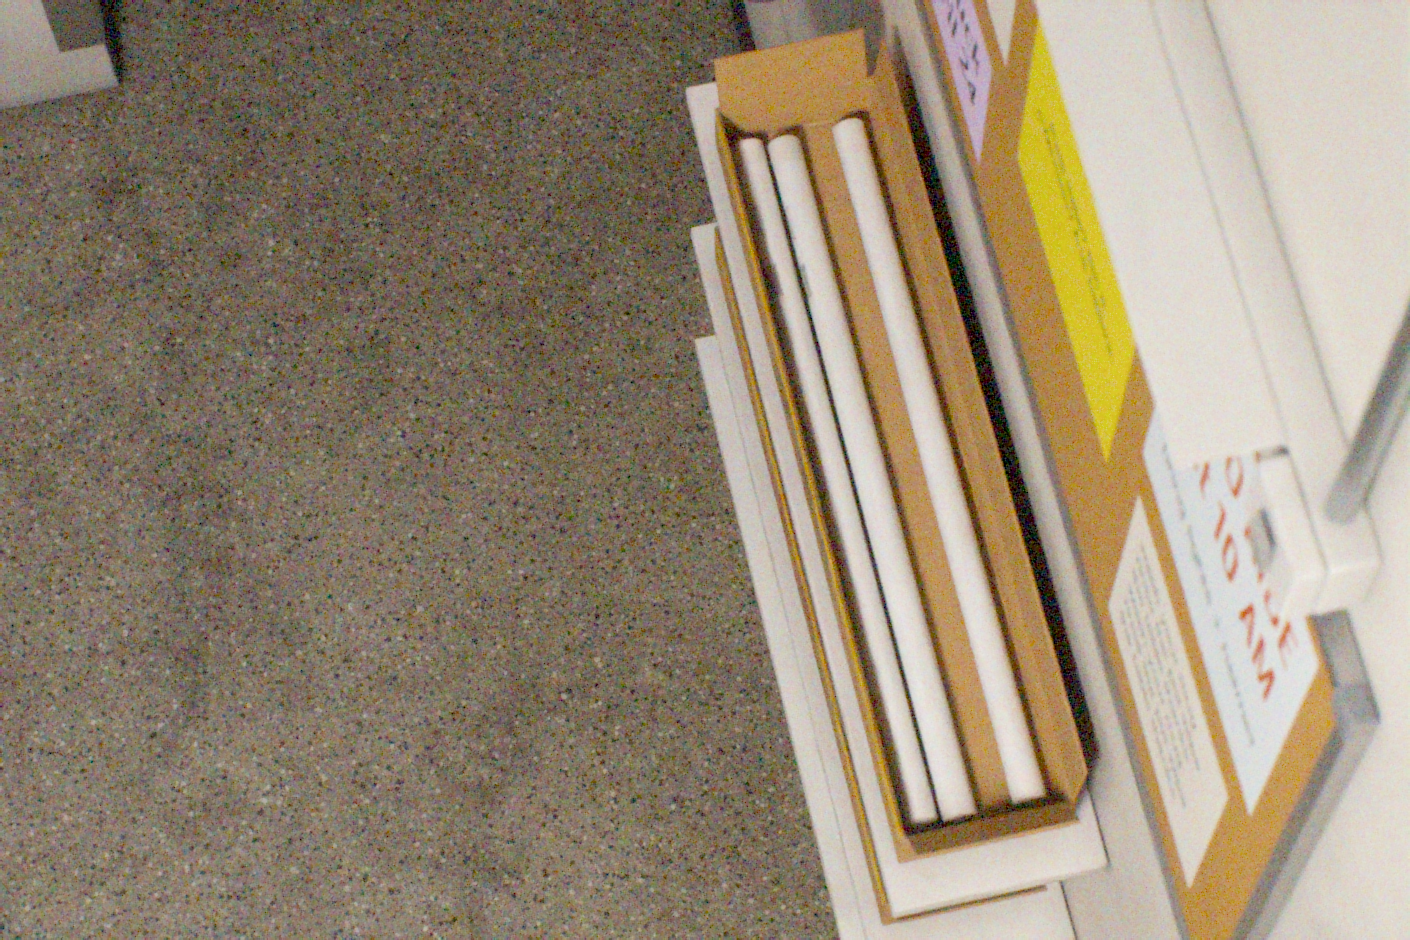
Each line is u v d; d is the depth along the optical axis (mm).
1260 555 1718
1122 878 2622
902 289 2810
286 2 4008
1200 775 2180
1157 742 2299
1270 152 1738
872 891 2919
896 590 2712
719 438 3338
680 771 3652
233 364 3838
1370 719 1753
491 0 4004
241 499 3777
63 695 3696
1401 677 1701
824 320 2800
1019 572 2649
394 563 3746
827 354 2793
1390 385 1539
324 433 3804
